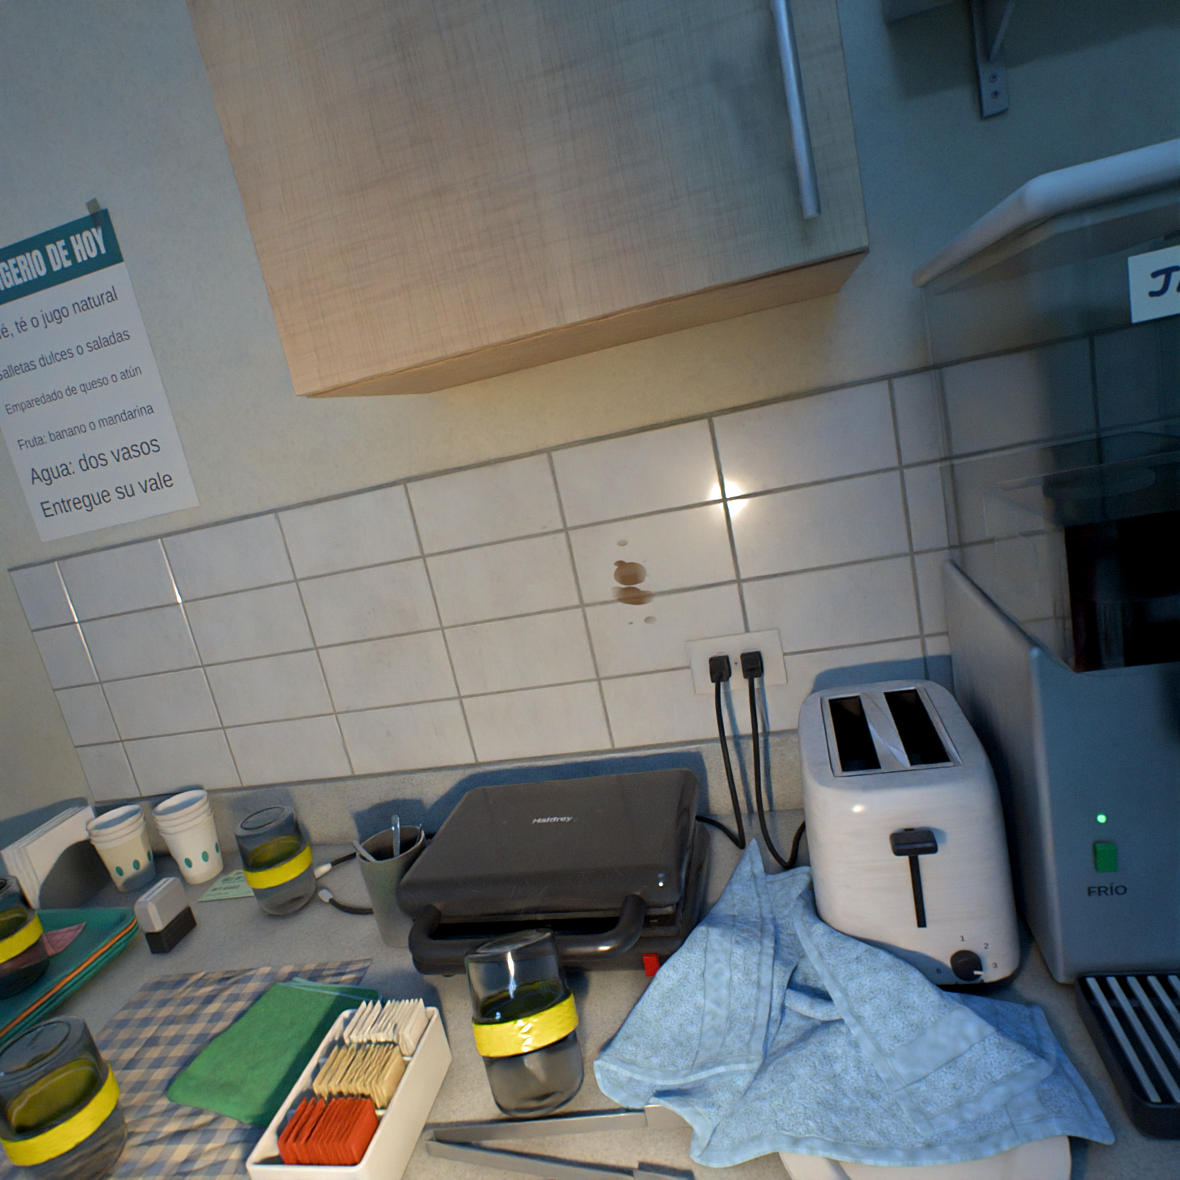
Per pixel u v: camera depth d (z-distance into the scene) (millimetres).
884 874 641
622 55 579
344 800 1171
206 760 1230
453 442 1005
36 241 1071
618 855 763
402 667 1102
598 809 862
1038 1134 506
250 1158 588
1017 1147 510
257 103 652
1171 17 725
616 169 600
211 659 1177
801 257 586
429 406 1000
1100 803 580
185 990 909
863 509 902
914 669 935
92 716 1263
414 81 618
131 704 1237
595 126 596
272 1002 836
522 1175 586
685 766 1025
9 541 1218
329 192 657
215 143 977
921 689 804
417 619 1077
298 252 677
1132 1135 513
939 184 806
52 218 1057
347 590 1091
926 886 634
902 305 843
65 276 1074
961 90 780
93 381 1107
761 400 903
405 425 1014
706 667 990
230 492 1102
